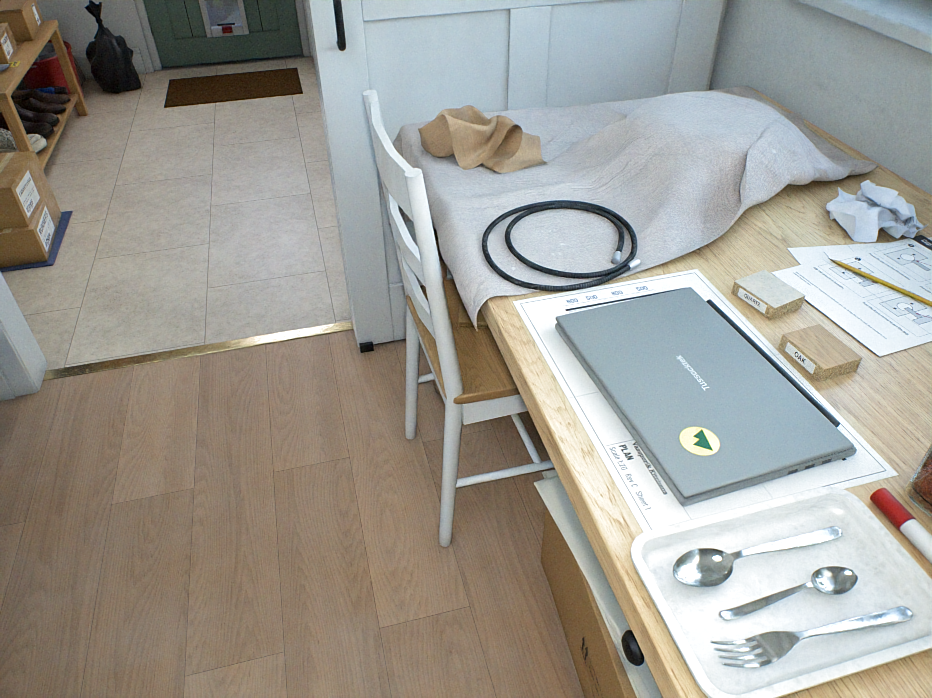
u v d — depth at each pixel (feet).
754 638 1.998
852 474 2.478
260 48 13.787
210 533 5.261
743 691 1.890
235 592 4.878
